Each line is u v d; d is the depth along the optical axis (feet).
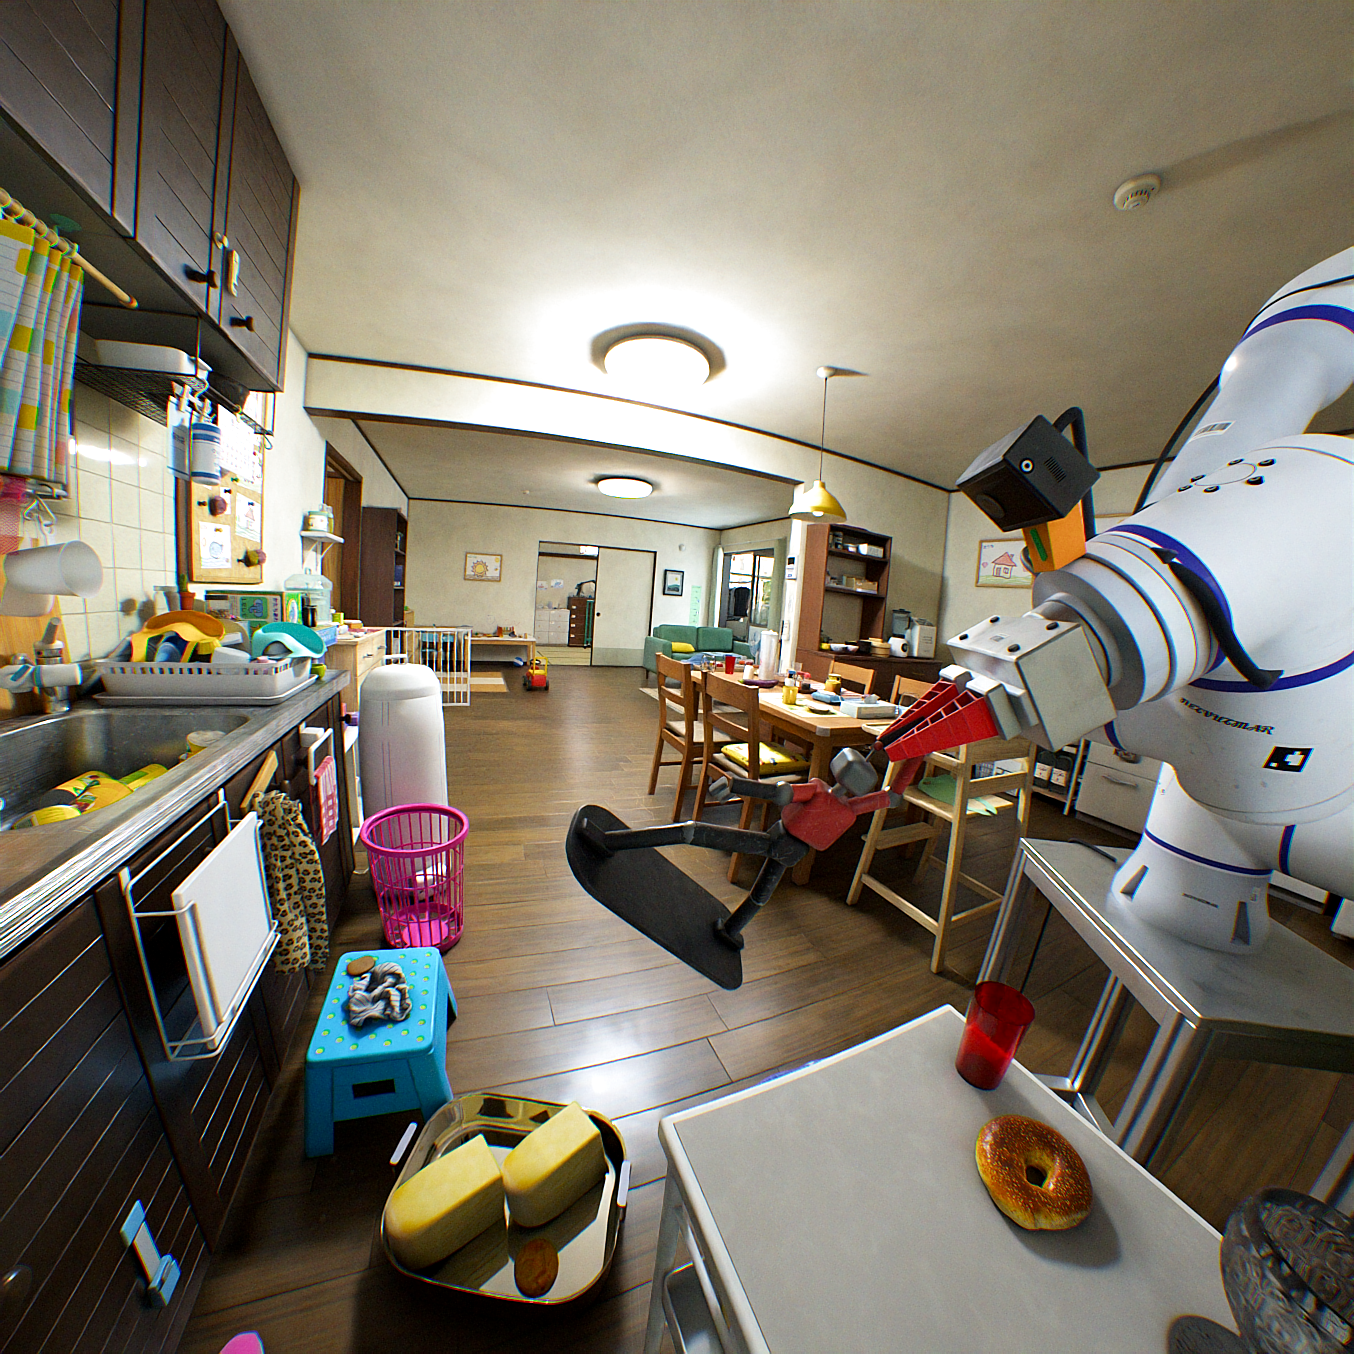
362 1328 1.807
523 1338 1.860
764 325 6.392
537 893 5.919
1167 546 0.674
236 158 2.822
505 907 5.543
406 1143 2.379
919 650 12.312
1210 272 3.836
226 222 2.853
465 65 2.860
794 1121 1.380
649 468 15.285
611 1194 2.562
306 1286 1.919
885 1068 1.580
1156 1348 0.793
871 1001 4.356
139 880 1.676
